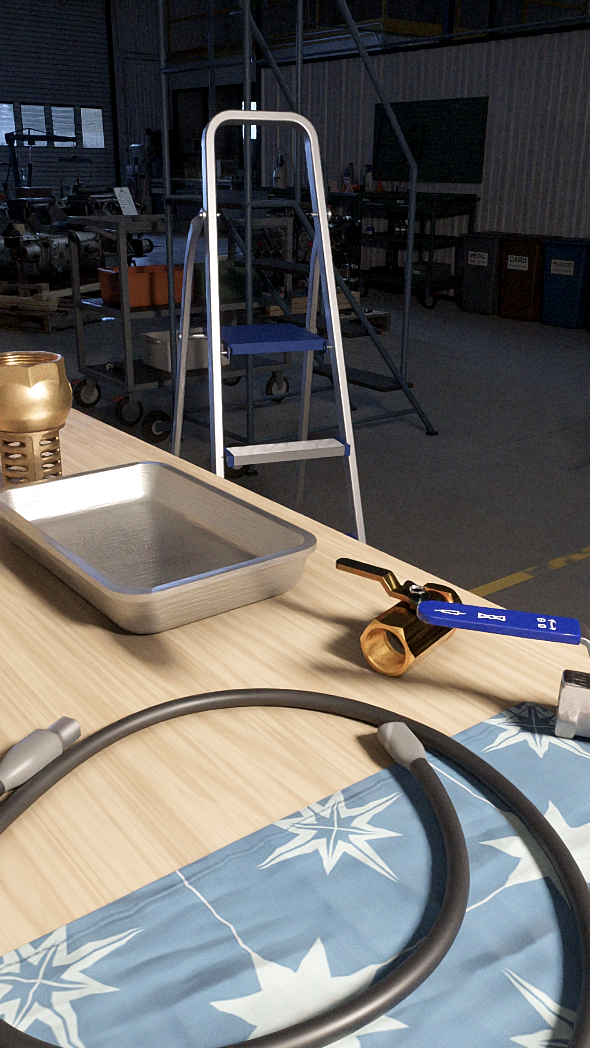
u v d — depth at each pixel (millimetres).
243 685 438
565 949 292
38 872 322
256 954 288
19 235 6725
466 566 2822
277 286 6880
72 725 385
